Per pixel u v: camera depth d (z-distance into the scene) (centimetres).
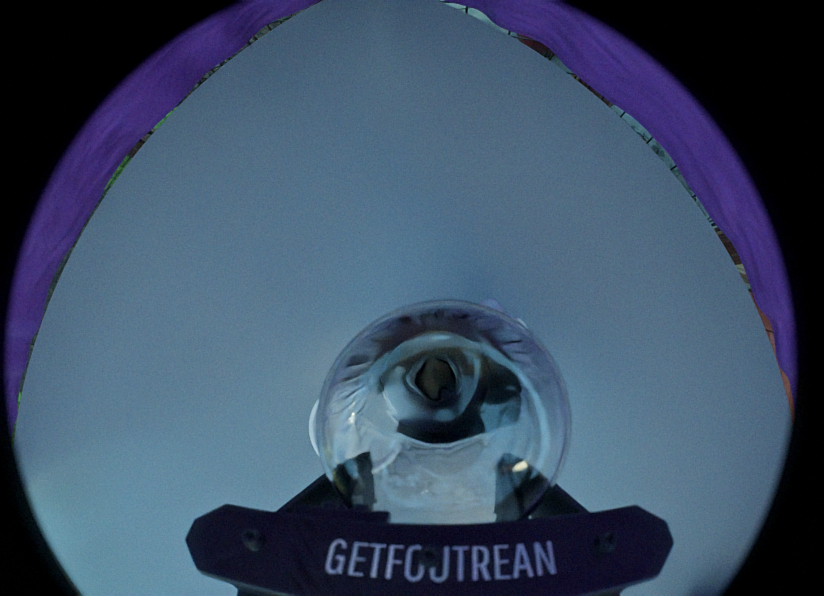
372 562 6.3
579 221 26.4
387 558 6.4
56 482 33.8
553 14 19.5
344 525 7.1
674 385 26.2
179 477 30.7
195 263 29.4
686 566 26.5
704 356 25.7
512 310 27.3
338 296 28.4
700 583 26.3
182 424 30.3
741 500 25.5
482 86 26.3
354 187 27.9
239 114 28.4
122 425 31.2
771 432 24.7
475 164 26.9
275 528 7.0
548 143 26.2
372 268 28.1
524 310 27.2
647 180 25.4
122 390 30.9
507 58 25.8
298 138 28.0
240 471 29.9
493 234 27.1
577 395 27.2
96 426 31.7
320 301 28.5
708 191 22.5
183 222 29.4
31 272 26.8
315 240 28.3
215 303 29.4
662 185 25.2
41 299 31.3
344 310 28.4
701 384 25.9
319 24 27.1
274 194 28.5
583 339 26.9
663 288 25.9
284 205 28.4
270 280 28.8
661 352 26.2
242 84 28.2
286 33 27.5
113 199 30.3
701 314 25.6
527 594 5.3
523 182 26.7
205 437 30.1
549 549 6.1
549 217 26.6
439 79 26.6
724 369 25.5
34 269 27.1
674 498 26.6
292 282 28.7
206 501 30.5
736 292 24.8
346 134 27.7
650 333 26.3
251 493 29.9
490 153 26.7
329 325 28.6
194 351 29.8
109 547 33.1
